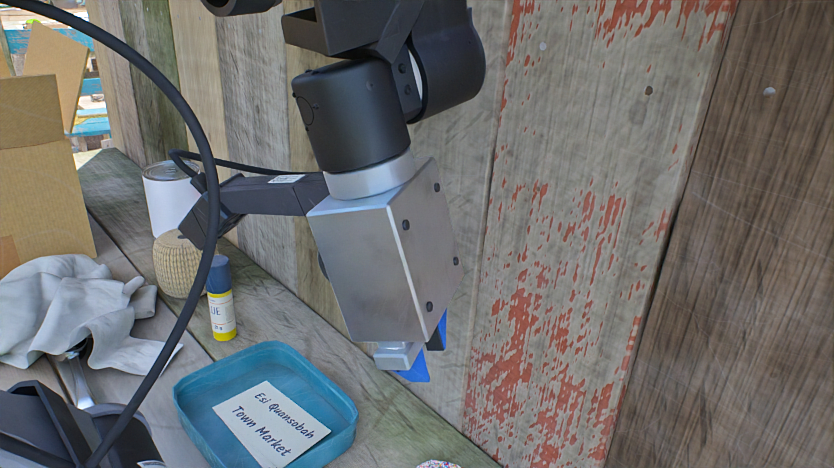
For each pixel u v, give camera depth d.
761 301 0.312
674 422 0.375
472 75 0.331
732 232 0.314
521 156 0.412
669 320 0.357
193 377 0.562
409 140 0.320
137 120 1.094
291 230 0.725
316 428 0.536
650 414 0.387
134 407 0.256
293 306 0.727
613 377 0.403
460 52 0.321
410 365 0.334
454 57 0.318
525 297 0.447
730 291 0.323
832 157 0.270
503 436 0.514
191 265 0.701
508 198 0.432
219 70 0.761
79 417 0.308
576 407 0.437
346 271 0.321
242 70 0.707
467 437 0.557
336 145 0.298
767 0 0.272
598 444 0.431
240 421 0.539
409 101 0.317
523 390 0.478
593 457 0.438
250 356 0.602
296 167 0.670
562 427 0.455
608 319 0.393
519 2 0.378
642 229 0.355
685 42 0.306
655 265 0.357
